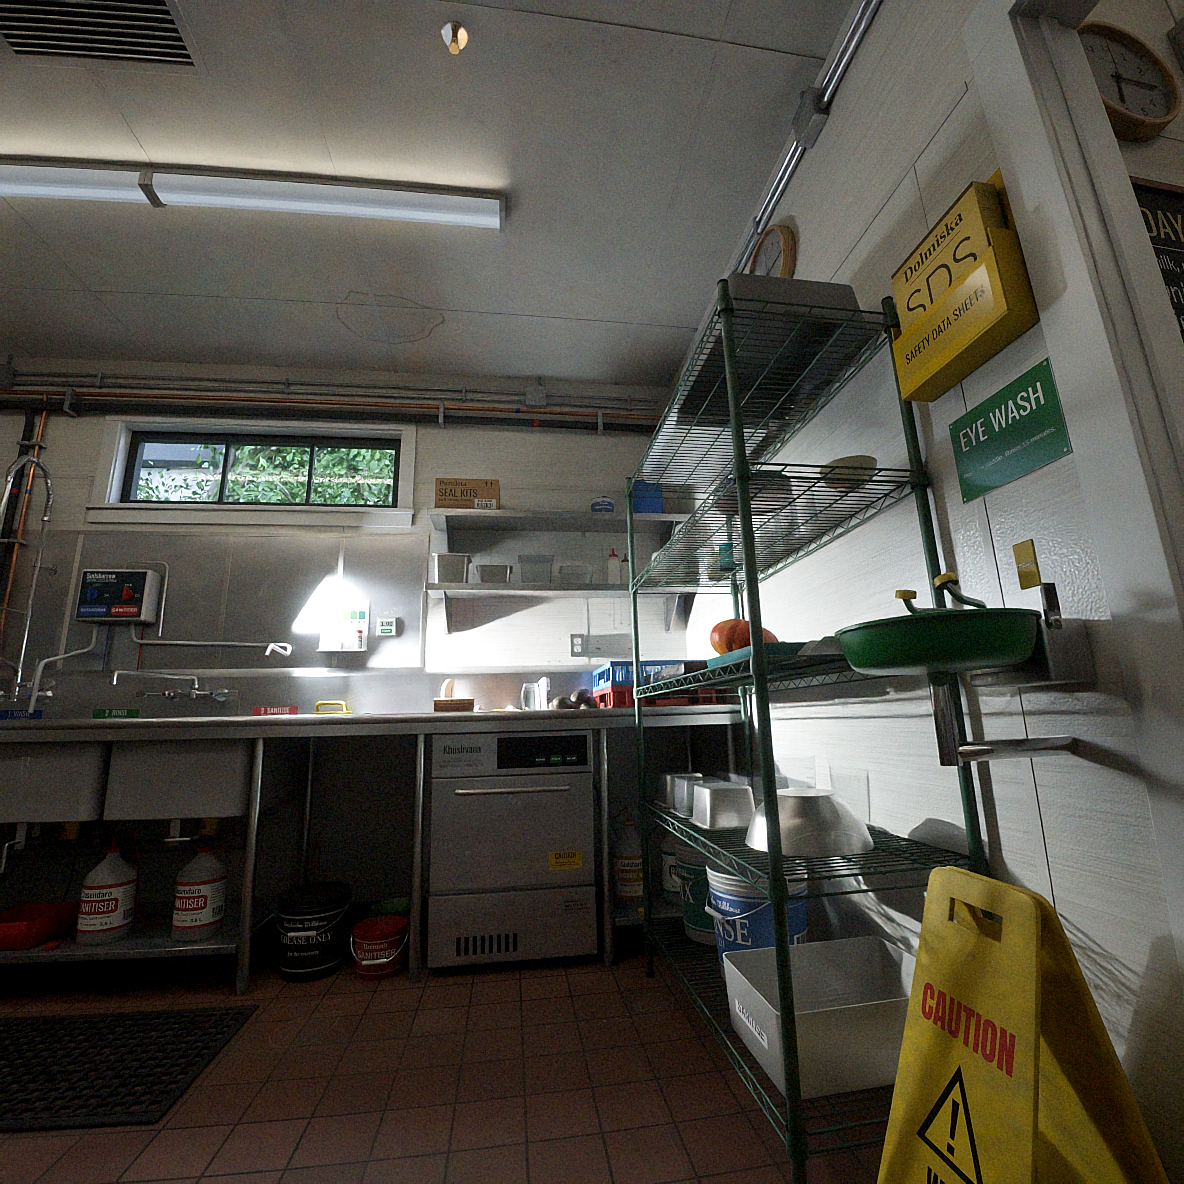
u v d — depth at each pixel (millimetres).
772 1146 1111
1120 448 814
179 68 1561
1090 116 922
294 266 2321
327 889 2085
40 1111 1217
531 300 2574
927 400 1210
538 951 1982
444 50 1571
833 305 1358
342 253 2268
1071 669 861
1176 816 736
